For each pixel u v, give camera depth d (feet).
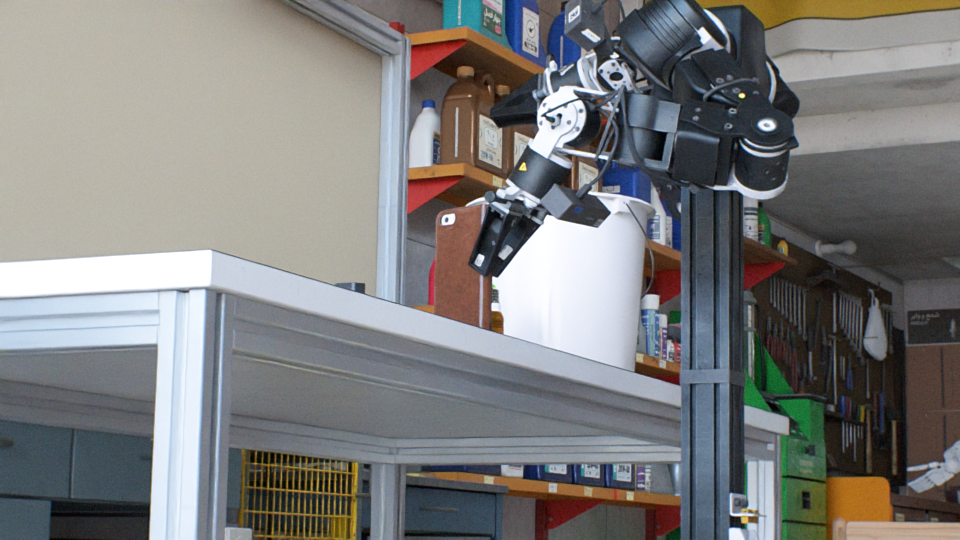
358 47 11.132
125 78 8.967
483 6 16.844
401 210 11.277
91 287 5.192
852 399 28.110
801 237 27.208
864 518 23.223
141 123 9.069
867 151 22.255
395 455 10.898
